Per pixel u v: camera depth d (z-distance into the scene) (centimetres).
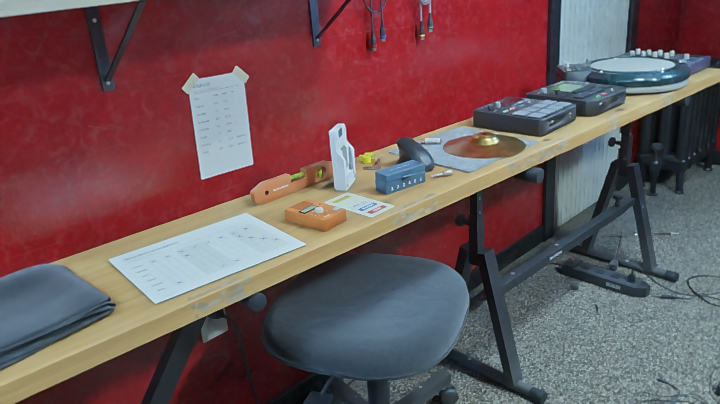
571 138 162.6
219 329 154.2
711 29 314.4
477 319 214.9
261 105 149.9
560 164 263.3
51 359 86.9
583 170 279.9
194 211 142.9
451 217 215.2
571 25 245.9
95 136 123.5
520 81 228.3
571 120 172.5
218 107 141.6
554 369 187.5
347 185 139.5
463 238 223.1
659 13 303.2
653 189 300.2
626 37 283.1
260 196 133.7
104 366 135.1
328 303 140.8
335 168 136.5
